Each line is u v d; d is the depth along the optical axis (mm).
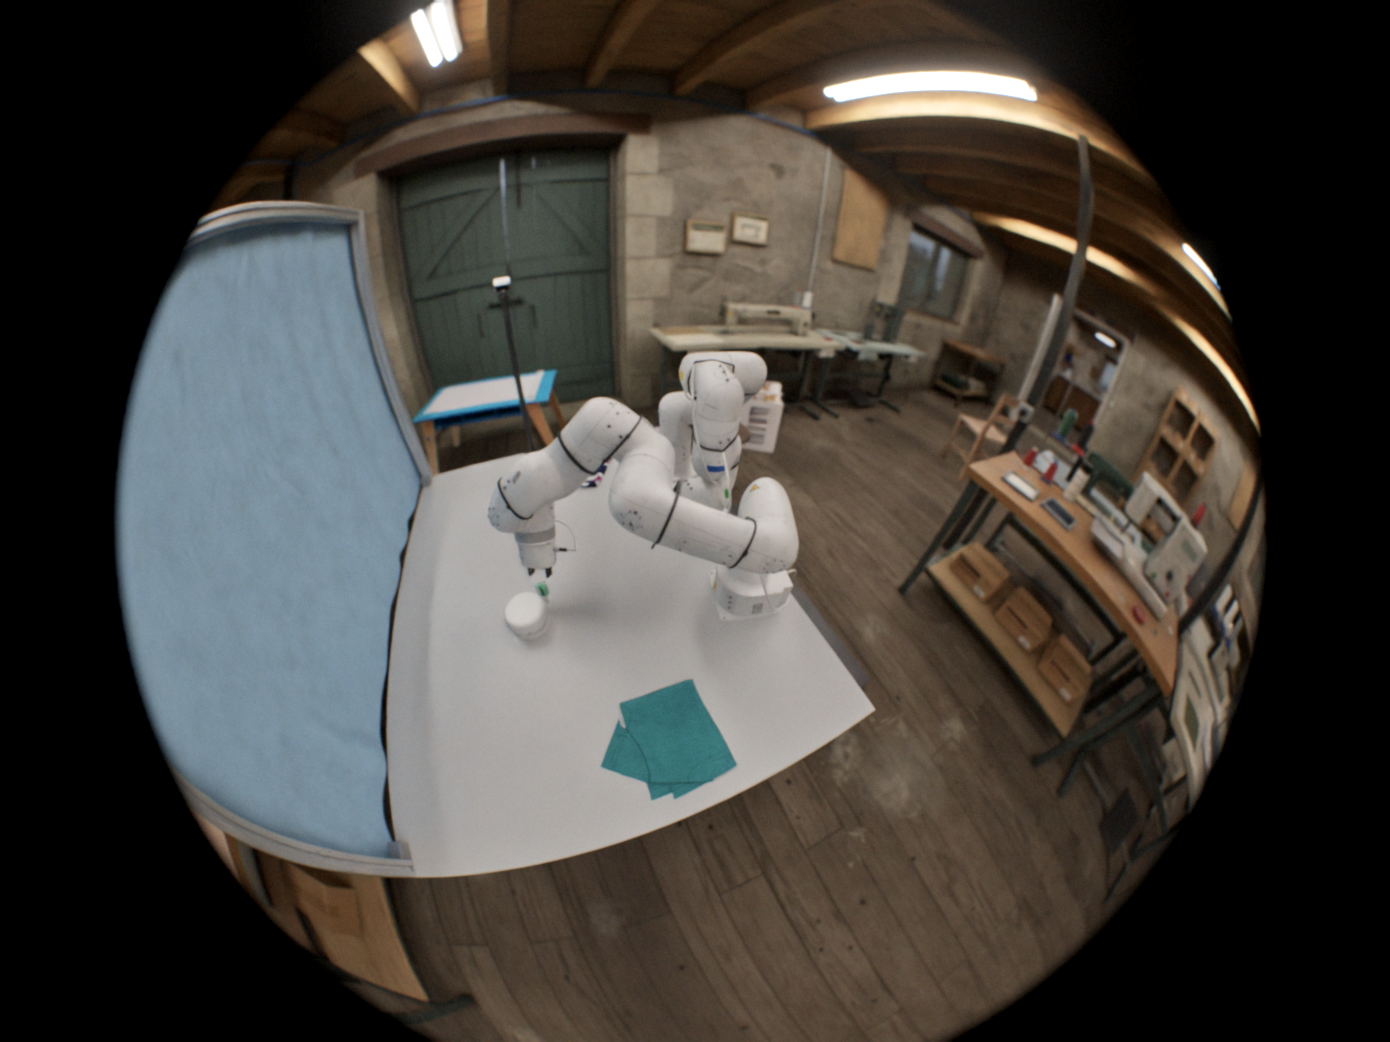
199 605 120
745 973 505
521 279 2283
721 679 576
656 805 417
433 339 2261
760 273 2628
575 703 527
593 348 2930
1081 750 834
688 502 418
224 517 186
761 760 472
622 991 437
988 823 770
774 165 1967
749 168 1948
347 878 381
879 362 3830
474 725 472
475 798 384
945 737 1084
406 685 497
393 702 467
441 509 862
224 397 172
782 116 1645
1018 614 1181
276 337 270
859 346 2711
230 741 103
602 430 445
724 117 1590
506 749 453
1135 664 747
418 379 2247
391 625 1328
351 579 483
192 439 118
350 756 306
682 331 2488
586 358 2966
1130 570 675
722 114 1568
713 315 2761
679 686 553
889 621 1529
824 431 2986
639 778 442
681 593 711
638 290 2394
